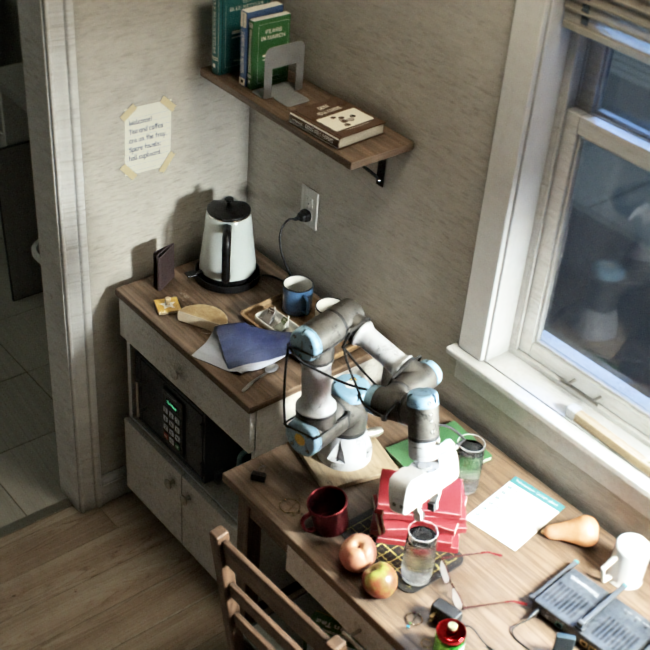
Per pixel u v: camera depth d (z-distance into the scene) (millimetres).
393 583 2408
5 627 3240
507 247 2621
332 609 2525
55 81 2788
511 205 2555
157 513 3514
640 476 2513
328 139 2689
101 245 3139
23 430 3898
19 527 3540
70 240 3052
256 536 2819
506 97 2448
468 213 2684
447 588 2473
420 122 2707
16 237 4364
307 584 2577
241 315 3102
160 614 3314
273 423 2927
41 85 2806
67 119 2857
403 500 2321
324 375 2496
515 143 2472
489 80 2493
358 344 2505
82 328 3226
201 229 3346
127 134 3009
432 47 2594
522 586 2492
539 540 2606
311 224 3178
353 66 2827
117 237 3161
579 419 2627
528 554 2569
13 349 4245
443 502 2514
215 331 3029
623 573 2482
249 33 2836
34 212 4366
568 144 2495
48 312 3258
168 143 3111
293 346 2460
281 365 2971
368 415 2913
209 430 3153
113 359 3379
